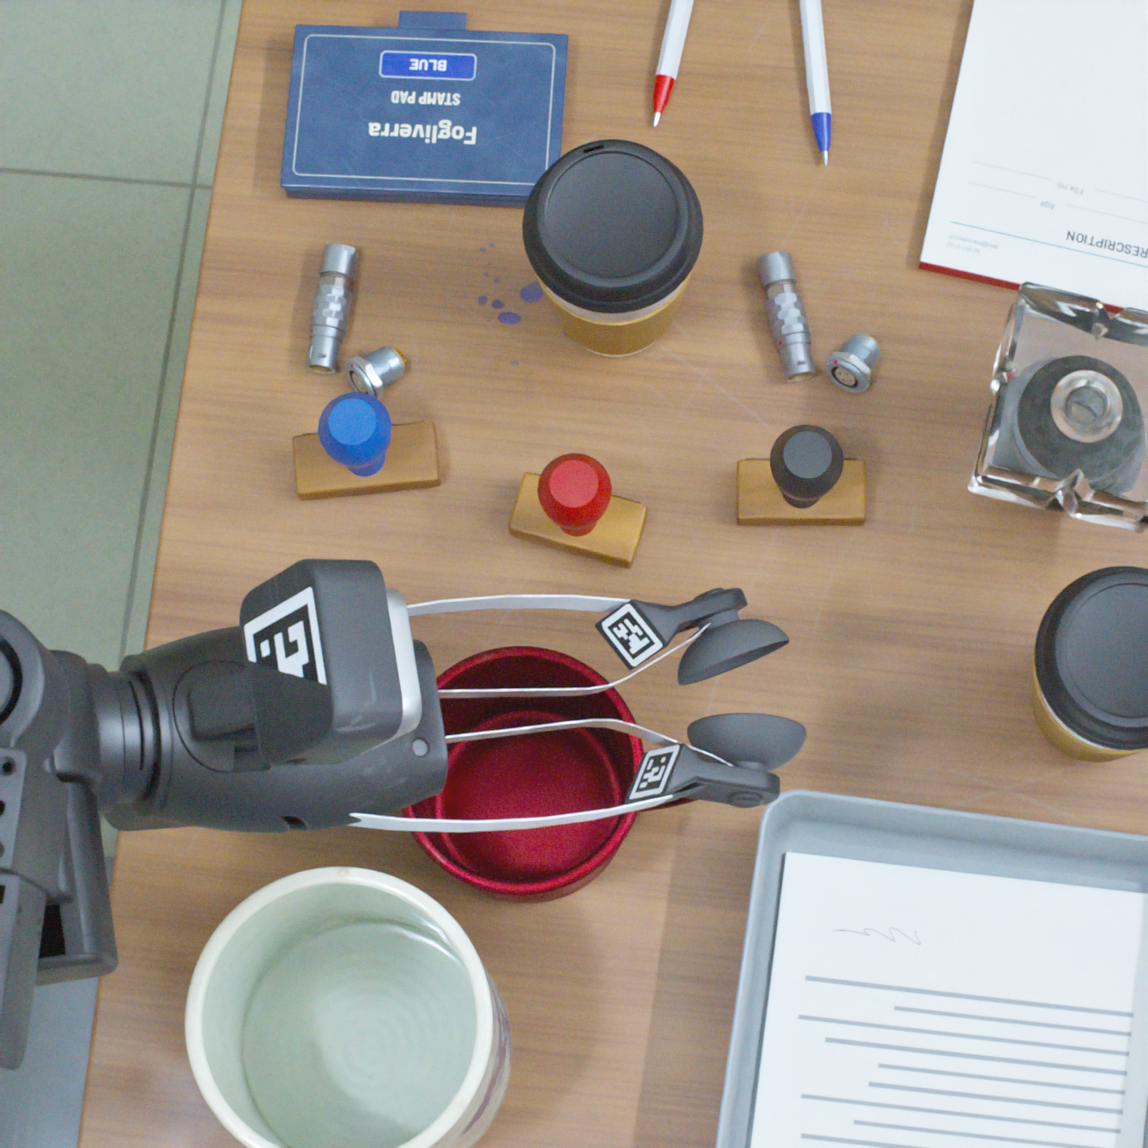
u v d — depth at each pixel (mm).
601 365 1190
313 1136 1110
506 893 1064
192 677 901
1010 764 1150
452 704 1105
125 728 888
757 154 1209
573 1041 1129
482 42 1207
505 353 1192
